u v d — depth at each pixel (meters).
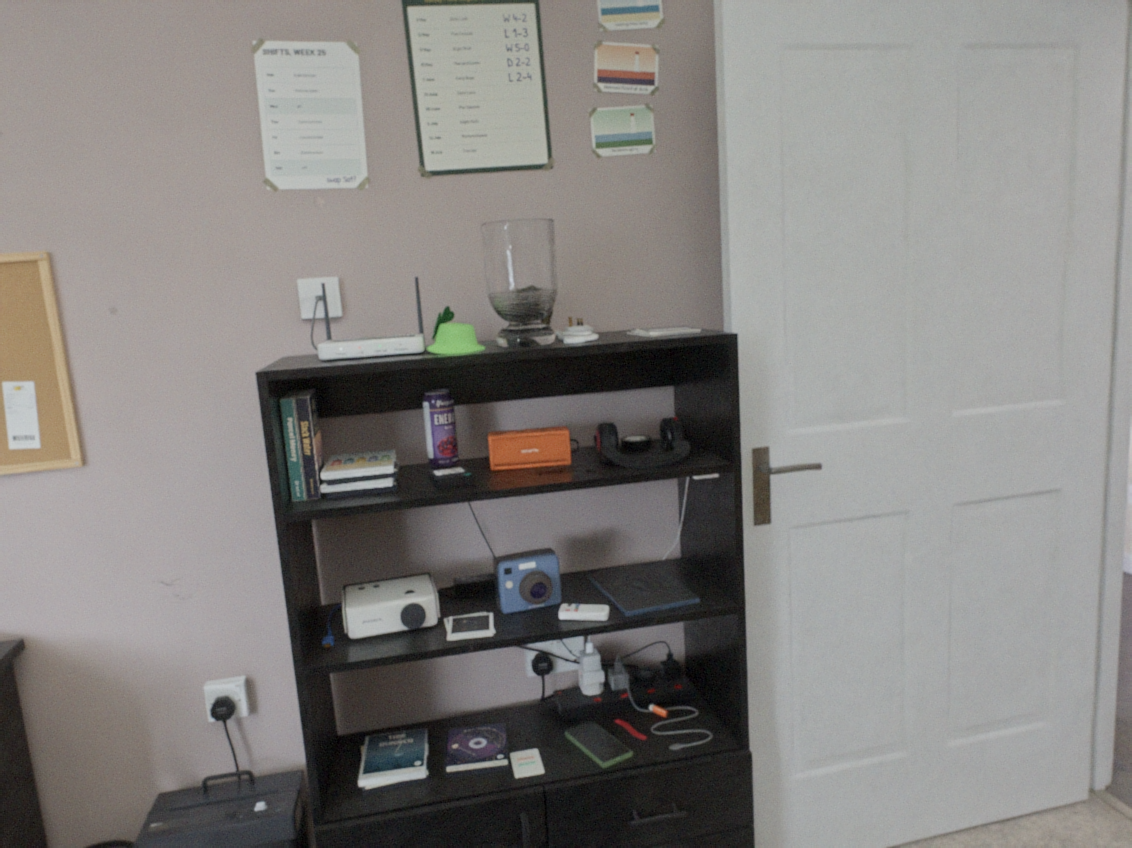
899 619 1.901
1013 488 1.909
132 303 1.711
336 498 1.556
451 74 1.761
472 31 1.756
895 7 1.663
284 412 1.529
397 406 1.813
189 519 1.801
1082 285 1.867
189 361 1.751
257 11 1.672
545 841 1.652
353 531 1.875
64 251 1.672
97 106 1.643
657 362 1.914
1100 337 1.901
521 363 1.852
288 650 1.889
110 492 1.761
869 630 1.880
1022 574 1.955
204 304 1.739
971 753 2.000
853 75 1.667
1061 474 1.934
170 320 1.731
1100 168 1.831
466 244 1.825
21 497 1.728
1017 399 1.883
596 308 1.905
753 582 1.790
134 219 1.688
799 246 1.697
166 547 1.801
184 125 1.679
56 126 1.634
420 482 1.641
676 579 1.841
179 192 1.696
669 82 1.856
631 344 1.549
